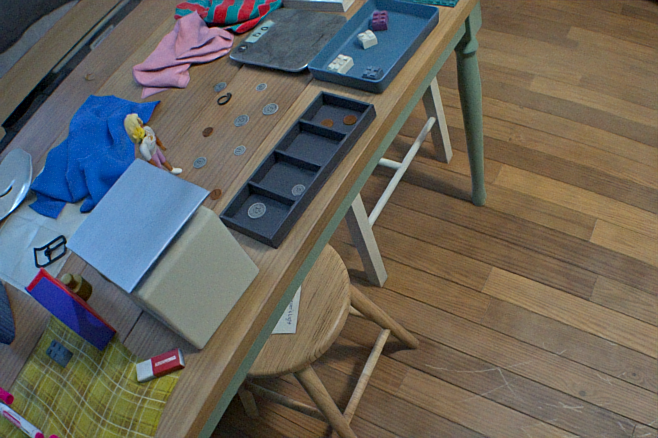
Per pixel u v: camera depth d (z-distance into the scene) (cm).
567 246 145.2
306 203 71.1
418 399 134.2
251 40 89.4
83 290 71.0
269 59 85.6
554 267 143.2
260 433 137.5
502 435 126.3
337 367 141.9
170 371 63.8
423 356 139.0
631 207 146.9
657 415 120.3
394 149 171.5
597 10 188.8
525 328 137.2
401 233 156.7
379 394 136.6
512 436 125.7
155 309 56.4
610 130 160.4
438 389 134.4
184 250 56.8
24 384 67.7
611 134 159.7
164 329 67.5
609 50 177.2
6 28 177.9
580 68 174.9
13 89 194.7
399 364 139.2
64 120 94.7
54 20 200.8
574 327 134.9
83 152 84.5
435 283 147.6
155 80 90.6
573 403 126.2
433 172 164.5
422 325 142.8
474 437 127.3
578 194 152.0
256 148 78.8
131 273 52.5
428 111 145.2
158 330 67.6
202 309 62.0
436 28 84.5
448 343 139.3
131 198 57.4
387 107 77.6
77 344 68.9
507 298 141.8
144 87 92.7
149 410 62.4
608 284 138.0
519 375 132.5
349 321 147.2
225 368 63.6
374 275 145.5
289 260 68.5
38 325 72.2
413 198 161.5
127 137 85.7
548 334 135.3
